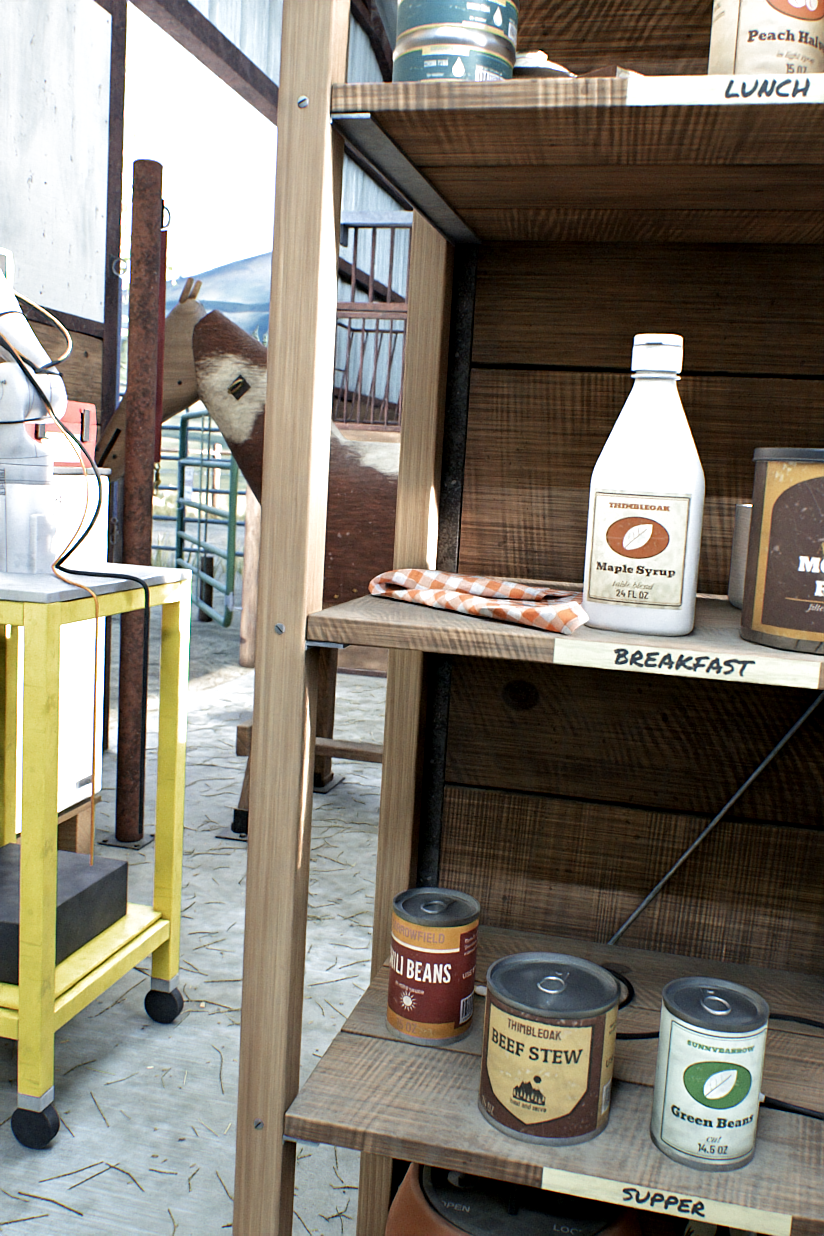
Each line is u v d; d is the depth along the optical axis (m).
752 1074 0.808
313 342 0.781
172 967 2.087
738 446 1.120
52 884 1.661
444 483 1.196
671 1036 0.820
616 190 0.922
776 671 0.730
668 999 0.839
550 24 1.120
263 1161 0.861
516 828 1.219
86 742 2.847
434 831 1.241
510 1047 0.834
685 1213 0.785
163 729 2.026
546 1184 0.807
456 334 1.176
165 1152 1.713
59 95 3.388
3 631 2.090
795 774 1.142
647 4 1.097
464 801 1.230
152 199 2.843
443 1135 0.836
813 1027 1.038
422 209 1.014
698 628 0.852
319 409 0.794
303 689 0.813
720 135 0.761
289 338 0.785
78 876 1.947
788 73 0.730
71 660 2.742
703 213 0.982
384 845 1.212
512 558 1.188
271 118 5.166
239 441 3.331
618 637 0.778
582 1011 0.819
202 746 4.144
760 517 0.779
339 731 4.503
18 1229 1.523
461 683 1.216
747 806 1.157
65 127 3.434
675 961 1.166
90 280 3.651
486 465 1.184
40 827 1.626
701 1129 0.808
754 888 1.164
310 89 0.762
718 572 1.138
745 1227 0.775
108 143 3.682
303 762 0.827
